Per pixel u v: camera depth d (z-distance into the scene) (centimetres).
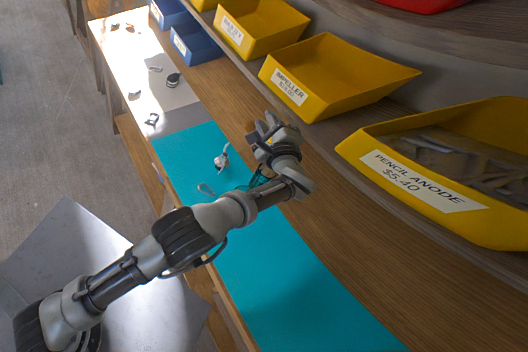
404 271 75.2
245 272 74.5
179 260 38.4
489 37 46.4
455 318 71.9
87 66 251.8
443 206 55.5
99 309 44.1
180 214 40.6
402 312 71.4
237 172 90.4
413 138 65.2
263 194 47.6
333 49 75.9
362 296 72.2
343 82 75.9
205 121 102.4
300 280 73.3
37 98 233.5
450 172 61.1
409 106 71.5
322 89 75.4
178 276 153.2
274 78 74.4
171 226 40.3
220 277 74.2
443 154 63.1
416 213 58.2
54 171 193.9
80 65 253.0
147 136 100.4
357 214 81.8
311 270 74.4
